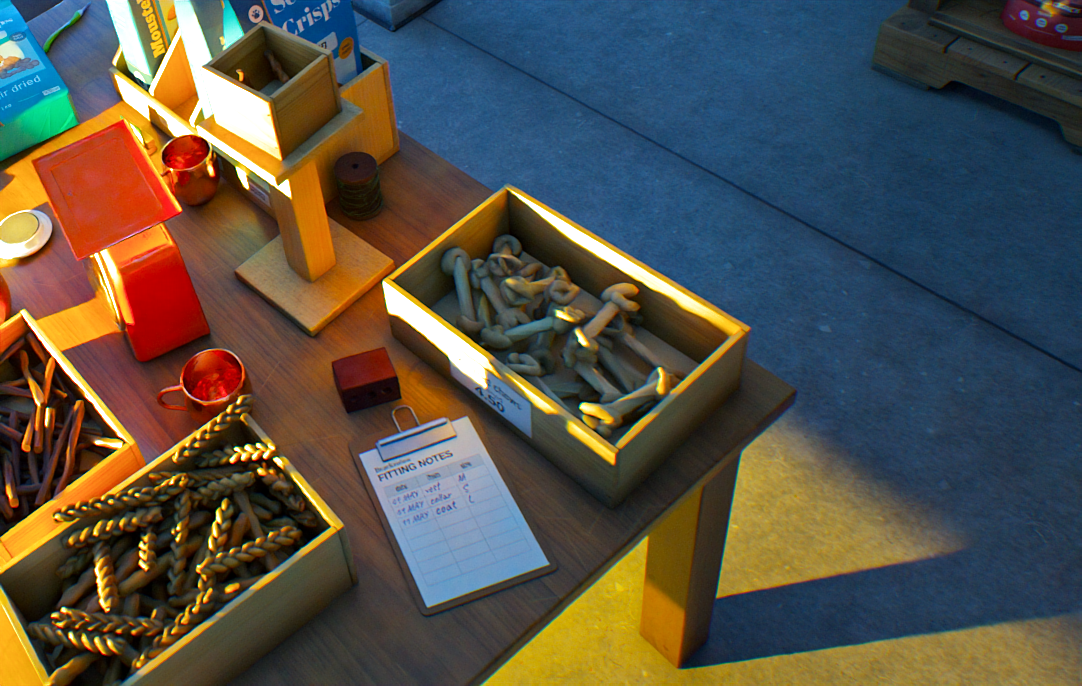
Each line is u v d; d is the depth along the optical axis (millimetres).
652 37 2888
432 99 2923
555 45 2958
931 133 2447
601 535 1282
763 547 1902
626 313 1437
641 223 2463
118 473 1405
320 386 1524
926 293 2171
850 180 2409
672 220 2448
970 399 1999
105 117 2072
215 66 1436
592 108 2756
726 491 1499
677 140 2612
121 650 1187
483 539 1309
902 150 2433
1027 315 2087
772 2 2873
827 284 2239
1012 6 2371
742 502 1965
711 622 1836
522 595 1255
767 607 1831
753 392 1363
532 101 2826
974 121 2442
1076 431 1914
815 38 2742
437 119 2863
